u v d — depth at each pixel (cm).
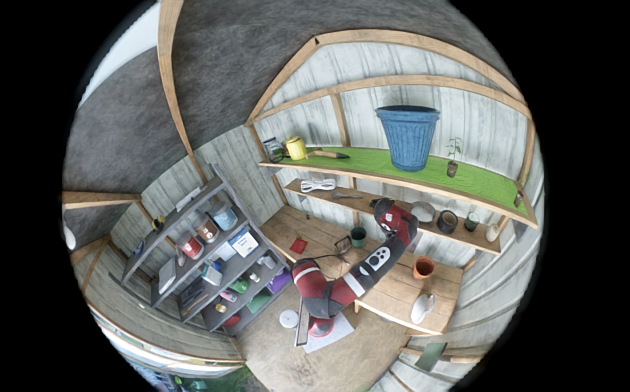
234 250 129.5
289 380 58.9
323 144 91.7
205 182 111.6
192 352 42.4
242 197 148.9
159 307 57.3
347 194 88.6
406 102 42.3
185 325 70.2
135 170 44.2
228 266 118.6
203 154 108.2
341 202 84.4
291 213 168.1
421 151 32.5
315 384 51.3
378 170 46.3
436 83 22.4
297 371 70.0
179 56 16.4
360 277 33.9
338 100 60.9
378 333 87.8
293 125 99.8
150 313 39.6
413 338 58.6
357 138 71.9
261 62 48.9
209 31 14.7
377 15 13.0
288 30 30.9
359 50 38.0
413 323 42.5
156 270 79.3
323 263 104.3
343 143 75.3
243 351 95.0
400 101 43.3
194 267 78.6
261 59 46.3
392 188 74.3
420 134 28.8
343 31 30.6
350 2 9.7
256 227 115.1
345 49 40.5
